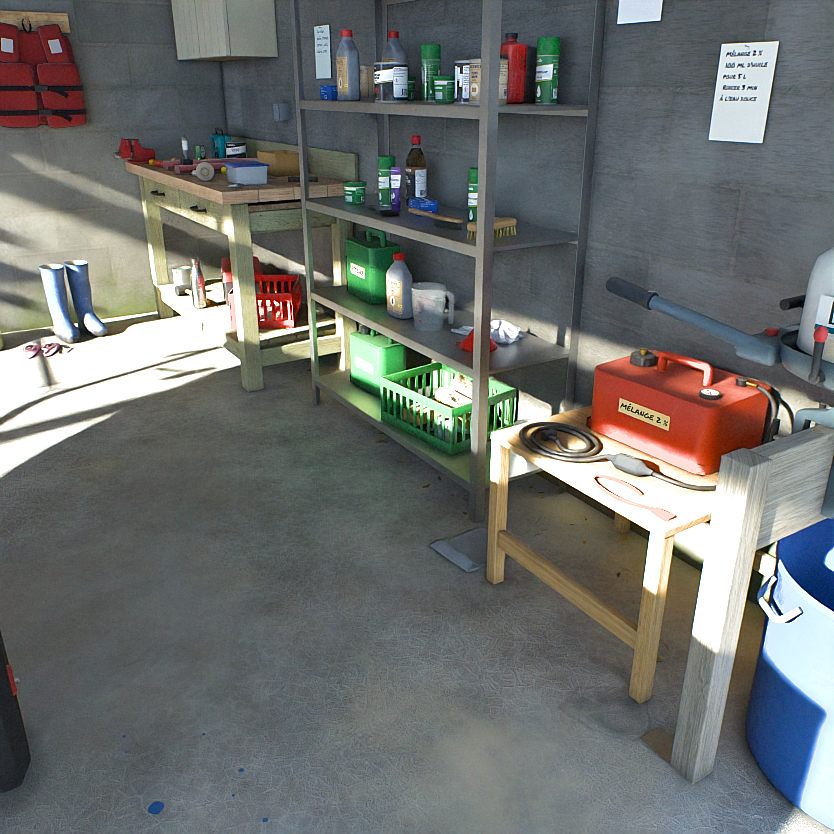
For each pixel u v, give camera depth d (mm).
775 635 1491
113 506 2579
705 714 1482
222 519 2502
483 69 1987
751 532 1344
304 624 2015
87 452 2958
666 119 2008
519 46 2262
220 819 1480
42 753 1626
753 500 1313
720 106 1864
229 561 2281
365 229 3481
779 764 1511
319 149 3644
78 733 1676
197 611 2064
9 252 4262
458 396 2752
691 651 1476
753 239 1870
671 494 1715
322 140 3651
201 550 2335
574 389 2527
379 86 2463
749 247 1884
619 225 2218
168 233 4676
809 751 1436
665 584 1645
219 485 2715
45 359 3962
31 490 2681
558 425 2048
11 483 2728
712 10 1835
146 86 4349
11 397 3480
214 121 4604
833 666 1352
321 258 3931
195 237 4769
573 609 2073
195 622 2022
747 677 1835
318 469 2828
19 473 2798
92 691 1792
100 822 1473
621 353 2316
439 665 1872
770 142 1782
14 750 1400
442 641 1953
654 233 2118
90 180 4356
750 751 1631
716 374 1928
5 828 1462
